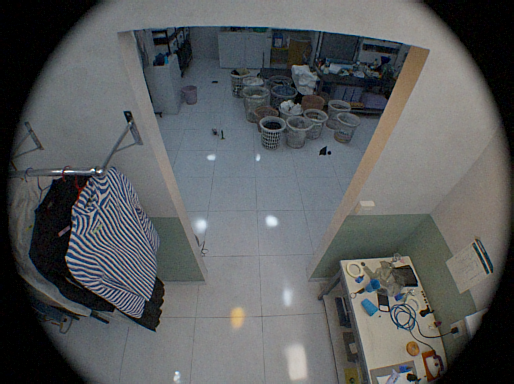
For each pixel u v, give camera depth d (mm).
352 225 1462
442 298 1256
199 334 1873
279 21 601
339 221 1477
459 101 793
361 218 1404
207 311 2007
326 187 3131
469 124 876
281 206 2867
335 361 1634
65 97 712
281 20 599
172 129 3904
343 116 3910
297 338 1891
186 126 3982
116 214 876
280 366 1740
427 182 1168
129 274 954
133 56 707
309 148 3713
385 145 966
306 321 1989
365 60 4239
